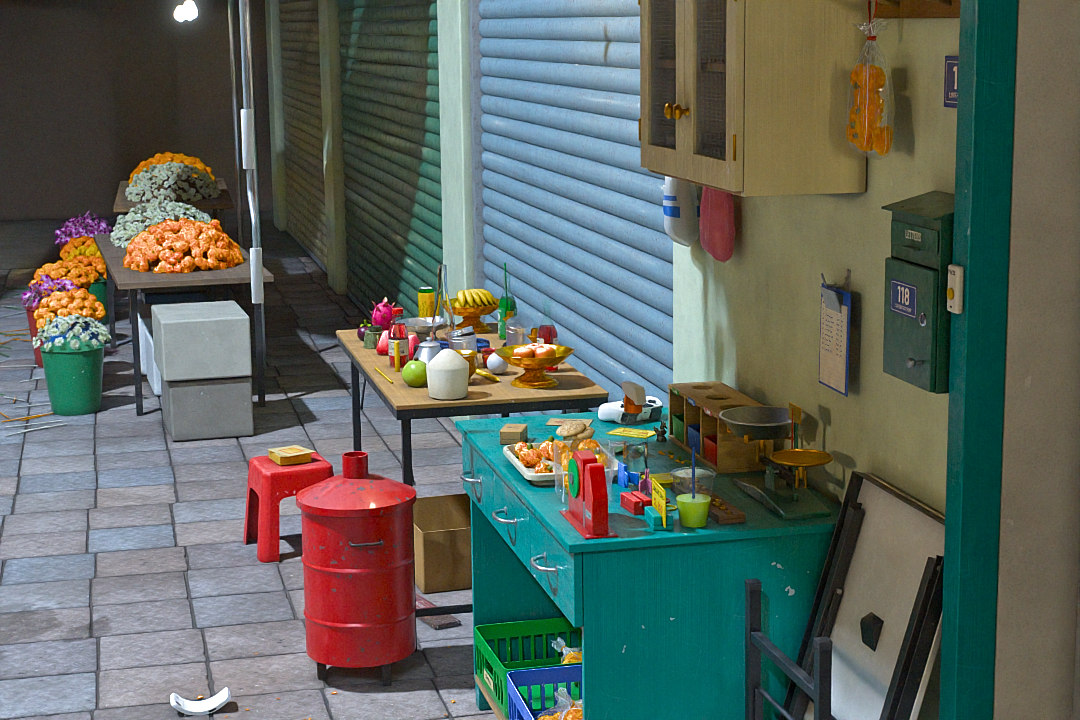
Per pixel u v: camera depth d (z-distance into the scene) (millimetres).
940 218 3084
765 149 3528
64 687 4968
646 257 5358
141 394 8393
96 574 6005
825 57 3523
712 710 3706
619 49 5493
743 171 3530
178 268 8503
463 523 6174
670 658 3663
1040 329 3077
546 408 5066
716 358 4550
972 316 3046
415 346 5448
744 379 4357
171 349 7763
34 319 9548
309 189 13917
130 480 7217
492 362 5344
